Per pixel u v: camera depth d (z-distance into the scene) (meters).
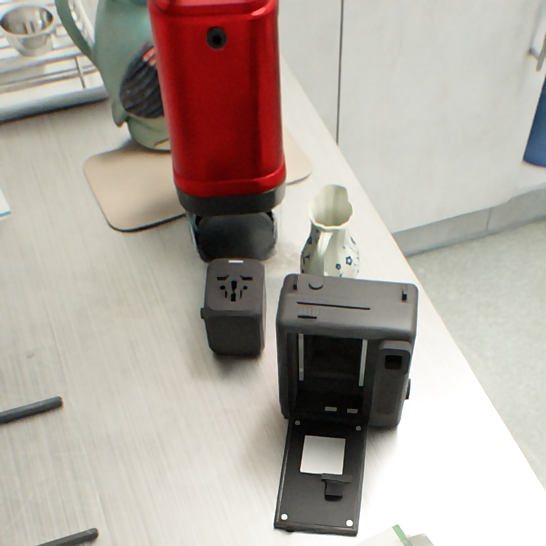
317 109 1.504
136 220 0.781
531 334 1.907
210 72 0.577
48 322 0.717
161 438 0.656
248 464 0.645
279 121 0.633
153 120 0.797
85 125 0.858
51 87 0.884
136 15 0.720
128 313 0.724
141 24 0.721
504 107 1.666
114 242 0.769
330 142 0.852
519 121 1.713
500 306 1.951
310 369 0.658
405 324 0.564
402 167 1.701
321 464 0.638
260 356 0.701
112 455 0.646
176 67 0.573
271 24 0.562
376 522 0.620
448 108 1.615
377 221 0.791
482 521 0.622
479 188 1.839
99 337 0.709
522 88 1.641
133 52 0.737
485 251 2.046
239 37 0.558
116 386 0.682
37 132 0.851
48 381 0.589
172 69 0.576
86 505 0.537
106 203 0.792
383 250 0.771
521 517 0.625
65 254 0.760
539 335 1.906
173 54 0.565
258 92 0.596
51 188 0.807
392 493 0.633
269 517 0.620
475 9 1.450
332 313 0.568
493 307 1.949
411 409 0.675
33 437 0.564
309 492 0.626
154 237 0.774
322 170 0.828
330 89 1.479
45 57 0.912
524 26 1.519
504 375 1.842
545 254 2.045
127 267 0.753
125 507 0.622
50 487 0.544
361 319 0.566
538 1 1.484
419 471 0.644
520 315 1.937
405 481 0.639
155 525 0.615
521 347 1.886
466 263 2.023
